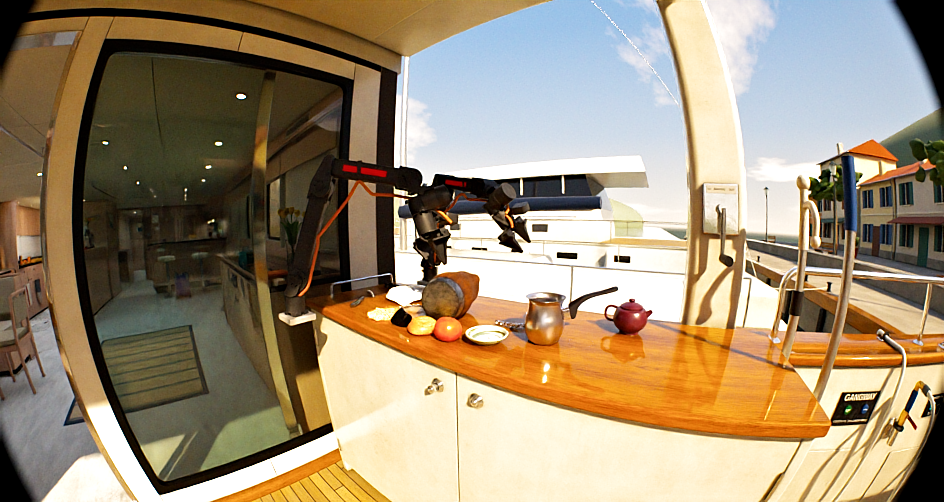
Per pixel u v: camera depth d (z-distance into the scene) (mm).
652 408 340
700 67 555
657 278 4918
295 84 1264
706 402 316
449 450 618
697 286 649
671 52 613
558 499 446
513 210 918
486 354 581
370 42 1236
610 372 467
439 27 1155
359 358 808
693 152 624
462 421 581
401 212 6519
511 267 4245
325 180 709
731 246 581
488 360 553
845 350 320
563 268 6344
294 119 1767
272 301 1176
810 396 215
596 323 732
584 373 476
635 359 503
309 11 875
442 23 1122
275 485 867
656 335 606
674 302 3282
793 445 187
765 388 291
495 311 880
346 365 868
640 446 355
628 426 370
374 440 836
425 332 676
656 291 3938
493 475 543
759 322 1947
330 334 912
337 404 970
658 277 5009
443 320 647
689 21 532
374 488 983
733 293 582
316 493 889
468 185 1022
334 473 1035
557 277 5376
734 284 579
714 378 372
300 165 1937
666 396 360
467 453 583
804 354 406
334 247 1646
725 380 355
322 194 711
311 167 1811
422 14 1042
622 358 515
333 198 1621
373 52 1263
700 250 639
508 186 926
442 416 618
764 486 203
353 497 911
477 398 543
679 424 308
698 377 389
